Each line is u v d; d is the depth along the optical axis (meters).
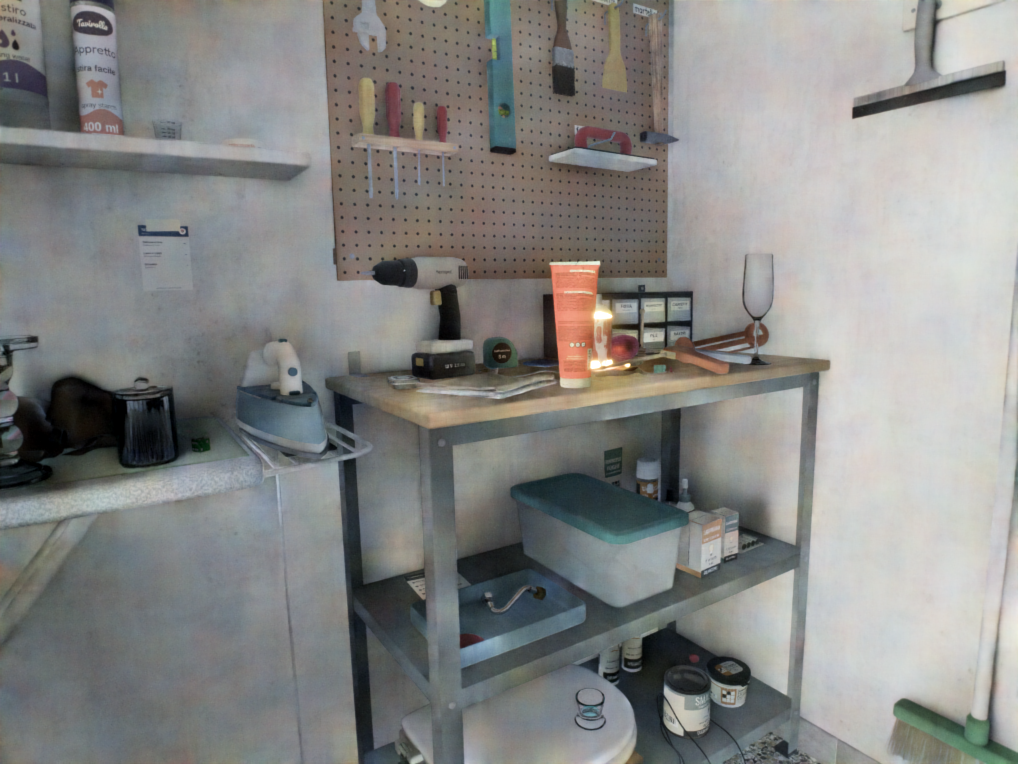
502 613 1.118
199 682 1.134
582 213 1.461
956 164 1.087
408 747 1.226
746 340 1.340
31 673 0.991
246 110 1.076
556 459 1.525
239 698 1.176
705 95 1.522
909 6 1.110
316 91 1.135
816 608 1.399
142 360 1.033
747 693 1.469
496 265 1.352
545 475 1.512
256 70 1.077
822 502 1.365
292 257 1.145
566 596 1.146
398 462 1.302
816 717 1.421
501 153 1.283
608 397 0.983
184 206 1.042
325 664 1.262
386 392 0.999
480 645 0.982
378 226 1.203
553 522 1.354
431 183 1.252
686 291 1.511
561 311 0.994
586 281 0.985
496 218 1.340
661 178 1.583
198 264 1.063
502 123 1.259
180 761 1.129
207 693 1.144
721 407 1.572
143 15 0.979
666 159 1.585
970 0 1.030
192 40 1.020
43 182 0.935
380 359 1.257
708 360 1.153
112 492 0.671
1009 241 1.033
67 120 0.942
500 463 1.439
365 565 1.287
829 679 1.386
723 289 1.534
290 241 1.140
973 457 1.109
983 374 1.084
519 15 1.317
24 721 0.992
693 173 1.576
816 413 1.333
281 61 1.097
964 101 1.067
